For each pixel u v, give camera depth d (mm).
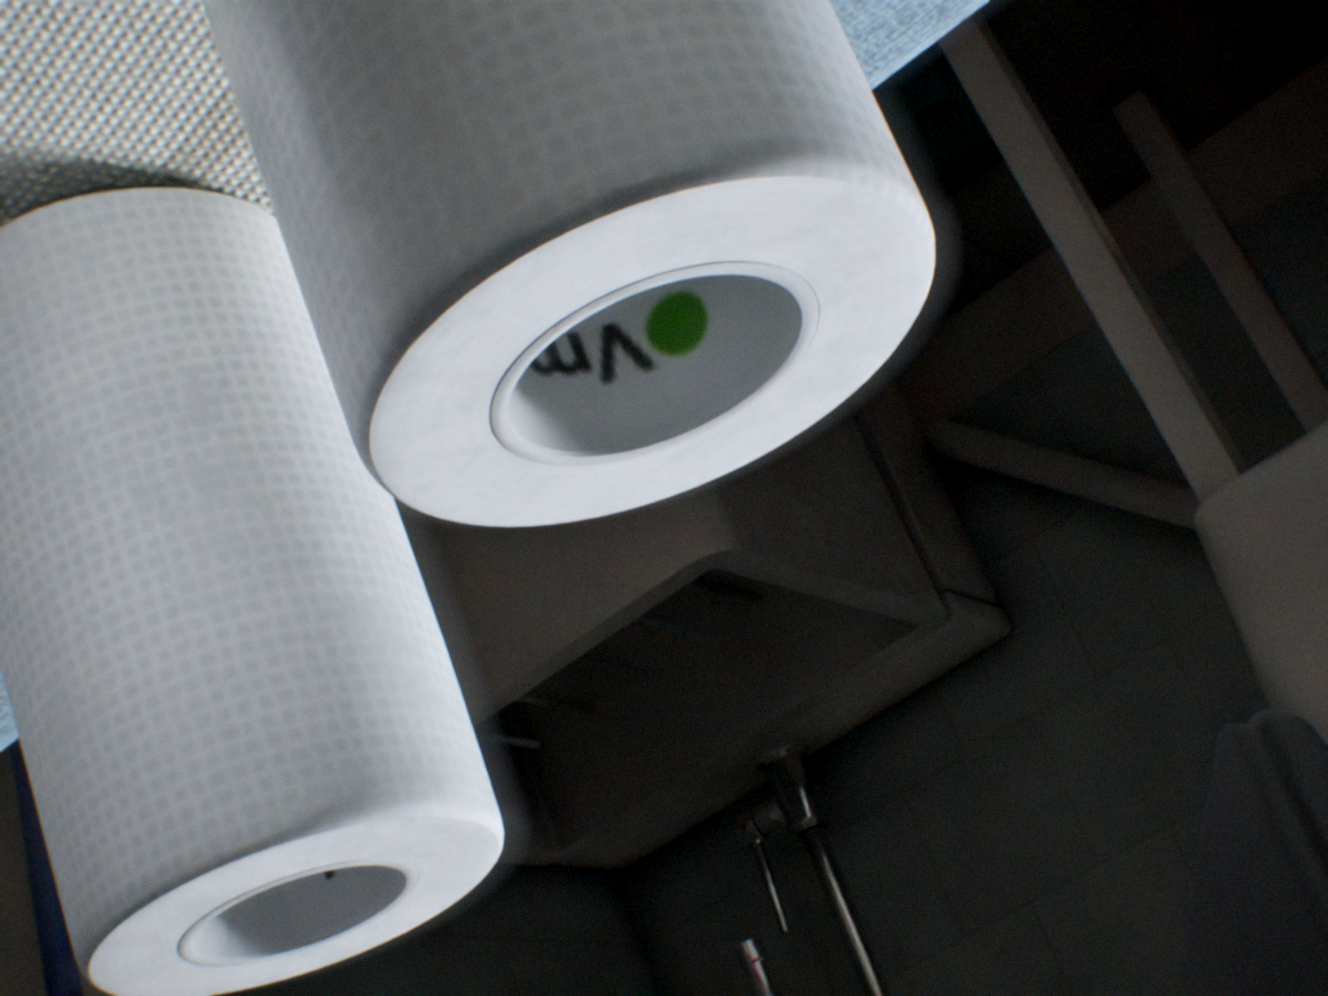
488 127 149
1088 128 2057
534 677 1857
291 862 218
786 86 153
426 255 150
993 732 2161
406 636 231
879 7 269
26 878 1750
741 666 2162
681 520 1786
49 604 227
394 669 227
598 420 175
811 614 2127
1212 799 84
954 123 1965
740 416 176
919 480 2177
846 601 1947
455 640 1896
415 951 2056
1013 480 2194
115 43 228
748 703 2151
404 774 220
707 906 2312
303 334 246
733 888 2298
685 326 178
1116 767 2084
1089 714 2108
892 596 1973
